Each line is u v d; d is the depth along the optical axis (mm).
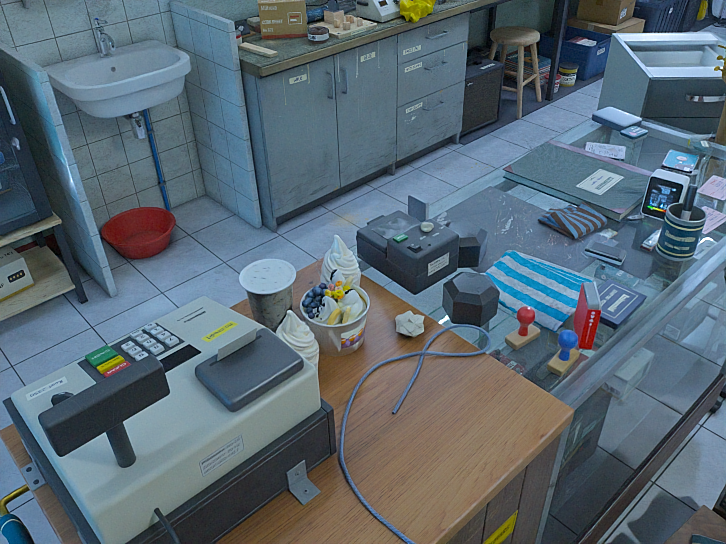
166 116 2991
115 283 2744
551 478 1096
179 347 888
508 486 954
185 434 743
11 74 2349
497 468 896
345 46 2751
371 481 885
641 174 1499
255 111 2686
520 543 1141
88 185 2877
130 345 909
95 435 655
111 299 2657
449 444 931
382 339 1112
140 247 2813
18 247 2790
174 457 719
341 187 3261
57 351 2417
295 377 811
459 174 3425
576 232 1330
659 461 1775
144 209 3027
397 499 862
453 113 3527
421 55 3155
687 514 1812
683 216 1258
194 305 1000
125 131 2887
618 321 1107
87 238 2537
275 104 2682
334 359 1076
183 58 2561
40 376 2315
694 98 2245
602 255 1270
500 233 1362
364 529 828
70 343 2450
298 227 3054
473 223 1281
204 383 793
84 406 633
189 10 2662
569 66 4296
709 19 5454
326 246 2921
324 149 2983
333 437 897
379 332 1126
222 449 761
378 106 3104
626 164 1539
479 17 4216
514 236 1351
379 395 1010
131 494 690
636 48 2684
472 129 3788
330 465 908
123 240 2998
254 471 804
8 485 1951
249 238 2991
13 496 1005
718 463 1943
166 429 750
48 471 796
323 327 1037
